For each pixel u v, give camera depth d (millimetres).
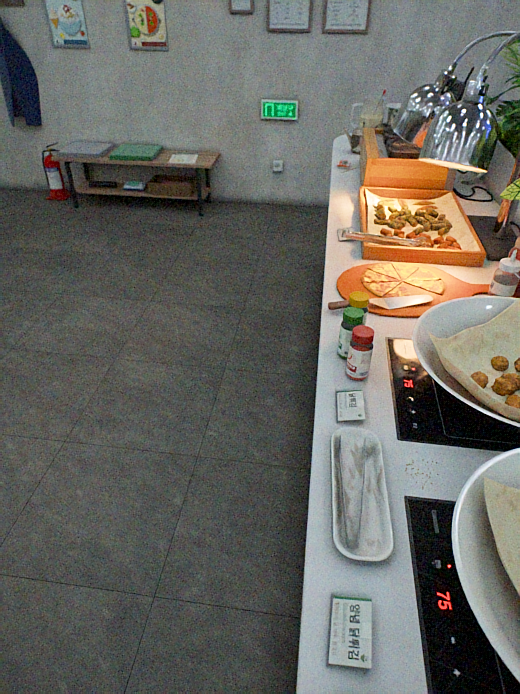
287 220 4193
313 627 690
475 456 941
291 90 3931
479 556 707
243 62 3862
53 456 2091
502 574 712
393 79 3788
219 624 1548
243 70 3895
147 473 2021
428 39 3609
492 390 1065
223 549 1751
